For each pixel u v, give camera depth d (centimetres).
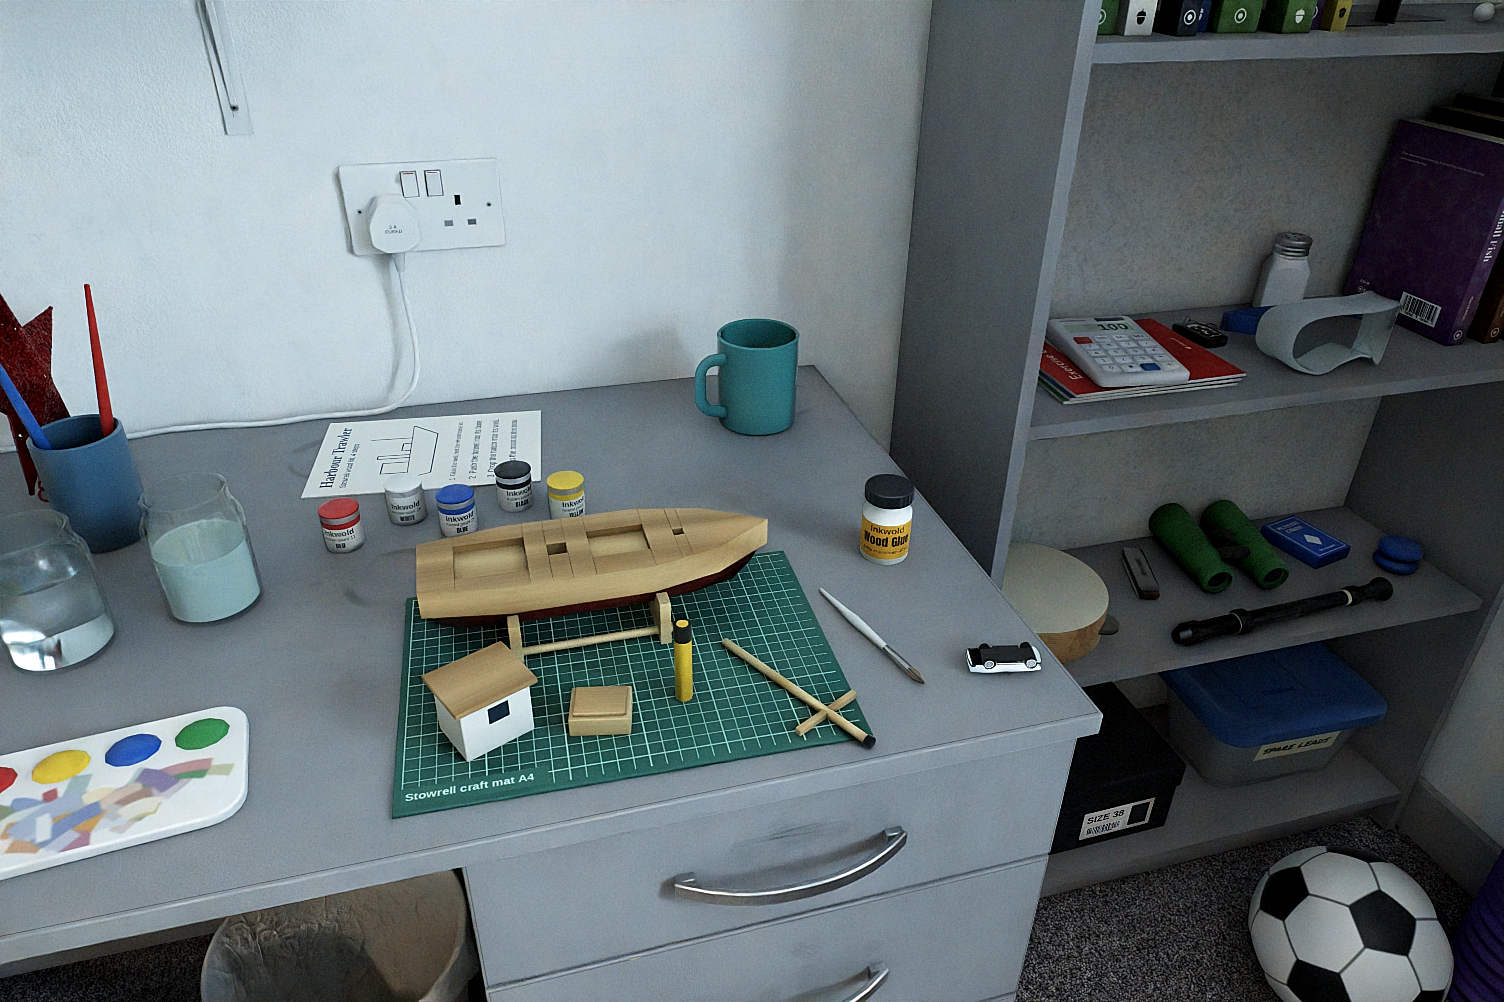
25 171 89.6
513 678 64.2
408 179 97.1
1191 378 106.4
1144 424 102.6
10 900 55.2
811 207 111.1
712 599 78.9
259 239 97.5
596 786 62.8
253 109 92.0
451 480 94.2
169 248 95.7
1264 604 132.0
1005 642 75.4
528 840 60.0
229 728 65.5
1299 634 126.8
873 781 67.7
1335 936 118.1
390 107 95.0
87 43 86.3
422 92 95.1
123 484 82.6
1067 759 72.2
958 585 81.5
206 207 94.9
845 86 105.6
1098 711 69.2
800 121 106.1
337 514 82.5
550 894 64.5
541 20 94.8
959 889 76.4
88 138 89.7
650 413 107.1
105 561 82.6
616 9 96.1
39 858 56.7
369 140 95.9
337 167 96.3
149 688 69.8
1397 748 150.0
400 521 87.5
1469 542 134.7
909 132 109.9
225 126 92.1
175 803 60.2
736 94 103.0
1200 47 84.1
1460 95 121.1
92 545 82.8
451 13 92.6
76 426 83.8
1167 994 131.4
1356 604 130.5
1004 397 98.0
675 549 73.7
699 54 100.1
